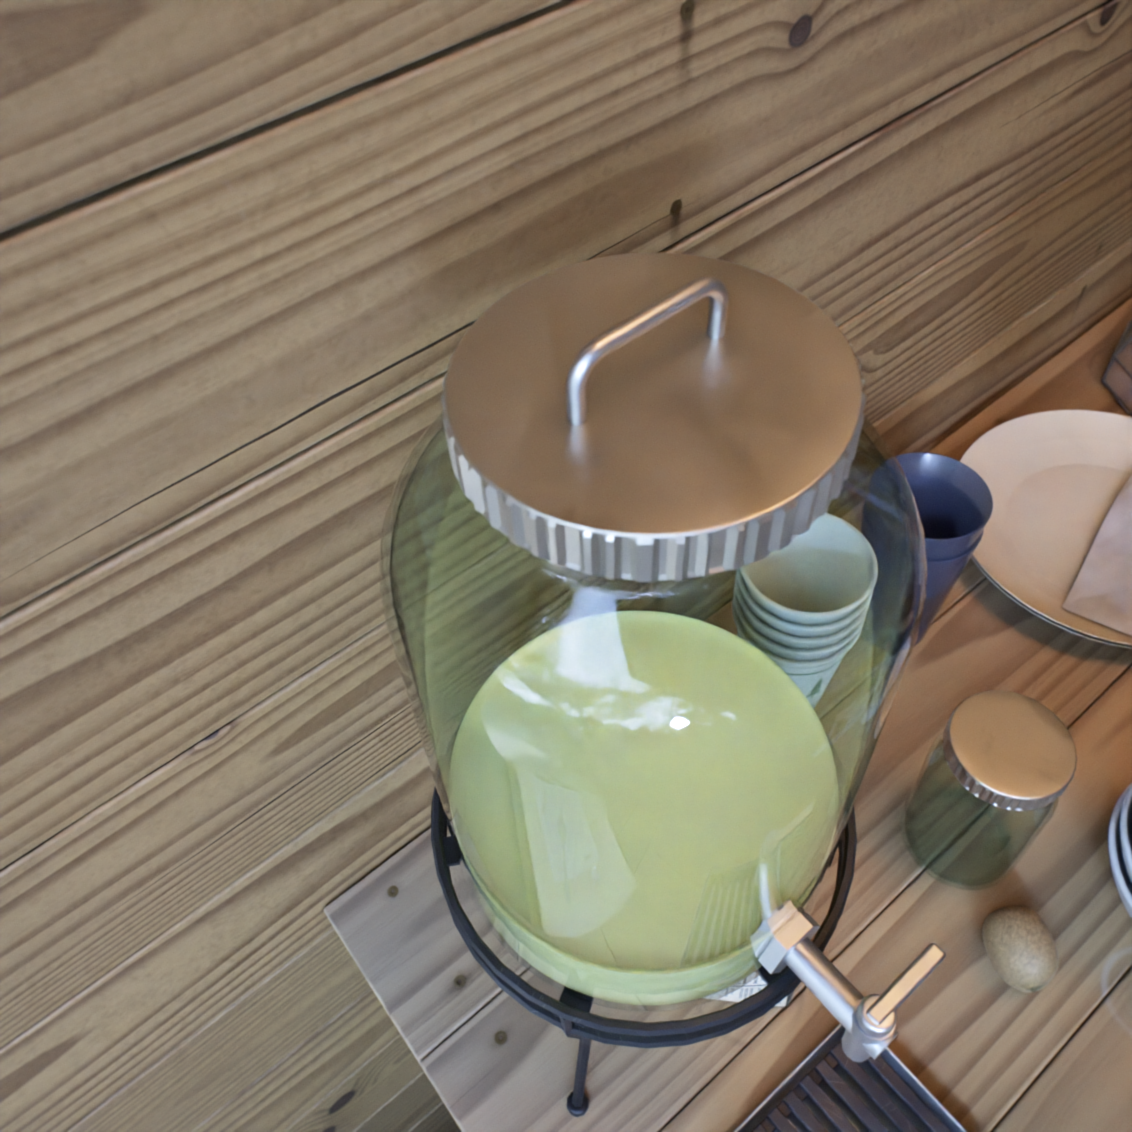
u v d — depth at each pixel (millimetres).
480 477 299
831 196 601
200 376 393
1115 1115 586
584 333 333
